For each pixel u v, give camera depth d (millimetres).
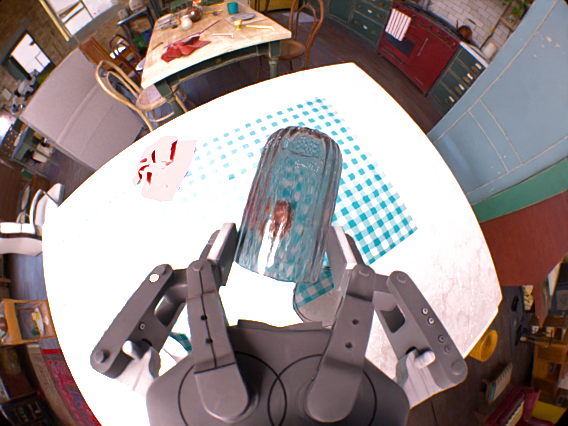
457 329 354
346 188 497
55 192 803
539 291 295
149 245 449
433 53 1158
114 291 401
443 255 433
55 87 436
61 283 384
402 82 1713
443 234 453
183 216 476
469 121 604
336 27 2193
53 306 344
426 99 1640
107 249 441
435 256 434
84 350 310
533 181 331
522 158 375
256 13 877
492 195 599
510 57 217
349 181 504
